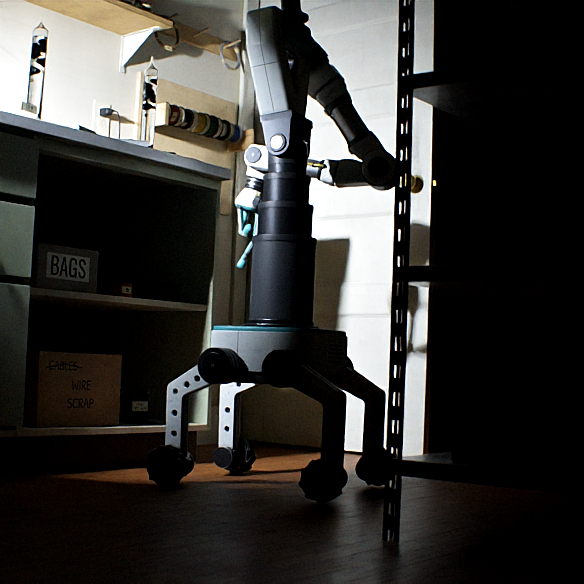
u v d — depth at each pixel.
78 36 3.179
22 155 2.418
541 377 1.683
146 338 3.152
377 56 3.524
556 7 1.716
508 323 5.589
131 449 2.793
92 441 2.679
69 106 3.148
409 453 3.284
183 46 3.571
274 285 2.433
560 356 1.676
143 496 2.194
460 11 5.282
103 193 3.230
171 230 3.124
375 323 3.434
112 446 2.736
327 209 3.598
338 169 2.679
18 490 2.173
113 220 3.263
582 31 1.606
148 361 3.138
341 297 3.523
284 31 2.495
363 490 2.461
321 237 3.619
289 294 2.431
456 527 1.924
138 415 2.888
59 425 2.561
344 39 3.628
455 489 2.533
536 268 1.629
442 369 5.036
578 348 1.568
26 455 2.501
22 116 2.394
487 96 1.831
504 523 1.985
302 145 2.504
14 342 2.391
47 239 3.044
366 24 3.561
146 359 3.144
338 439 2.245
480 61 1.807
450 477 1.693
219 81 3.725
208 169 2.929
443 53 1.859
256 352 2.397
